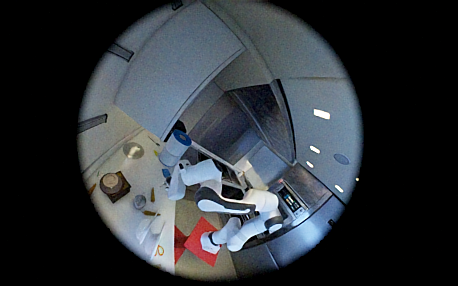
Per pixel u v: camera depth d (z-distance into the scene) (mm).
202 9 139
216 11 161
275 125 787
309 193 729
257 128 1568
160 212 389
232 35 232
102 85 118
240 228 398
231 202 244
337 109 187
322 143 406
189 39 209
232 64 500
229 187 1470
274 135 1028
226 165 1989
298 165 1085
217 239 375
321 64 126
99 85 106
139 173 476
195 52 245
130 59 152
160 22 124
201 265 474
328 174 475
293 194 902
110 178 204
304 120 468
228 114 1499
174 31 172
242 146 1967
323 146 409
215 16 168
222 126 1582
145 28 106
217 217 1498
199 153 1547
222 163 1916
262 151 2119
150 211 344
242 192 1615
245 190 1662
